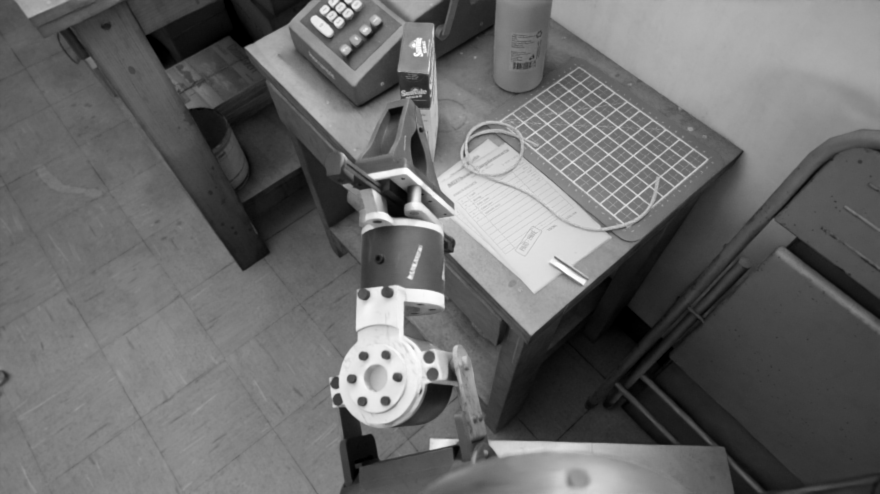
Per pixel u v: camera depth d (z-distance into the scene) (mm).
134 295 1509
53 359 1424
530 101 885
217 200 1290
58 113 1836
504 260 749
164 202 1656
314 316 1471
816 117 722
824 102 702
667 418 1207
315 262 1550
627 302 1305
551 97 889
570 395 1360
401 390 320
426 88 701
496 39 840
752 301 827
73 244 1590
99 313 1484
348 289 1508
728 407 999
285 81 919
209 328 1459
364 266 364
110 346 1439
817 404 833
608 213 780
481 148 844
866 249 678
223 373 1400
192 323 1467
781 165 803
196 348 1433
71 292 1516
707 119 856
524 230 771
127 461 1300
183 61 1535
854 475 849
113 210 1645
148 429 1335
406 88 703
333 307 1483
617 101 883
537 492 140
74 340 1448
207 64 1528
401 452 1301
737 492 1152
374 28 856
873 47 624
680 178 808
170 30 1505
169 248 1579
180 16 943
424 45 701
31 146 1769
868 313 705
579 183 806
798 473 945
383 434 1322
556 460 150
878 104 655
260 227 1609
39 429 1339
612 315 1279
